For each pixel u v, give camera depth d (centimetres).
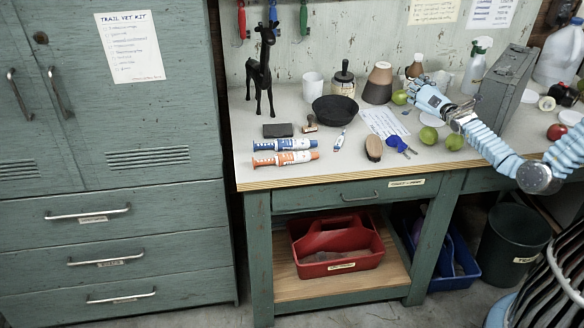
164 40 119.3
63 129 130.9
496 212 214.8
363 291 192.7
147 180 147.9
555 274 145.2
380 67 170.9
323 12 170.0
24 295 172.9
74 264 161.4
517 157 122.6
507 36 190.5
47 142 132.7
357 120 165.8
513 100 148.1
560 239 145.7
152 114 132.7
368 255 189.2
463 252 221.9
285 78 184.9
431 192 158.9
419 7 175.3
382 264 201.2
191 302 193.9
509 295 185.9
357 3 170.1
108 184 146.3
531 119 167.9
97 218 154.3
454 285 211.2
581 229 138.4
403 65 190.7
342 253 205.0
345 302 195.8
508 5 181.3
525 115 170.0
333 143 154.5
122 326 197.6
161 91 128.5
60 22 111.9
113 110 129.8
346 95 172.7
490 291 214.6
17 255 159.1
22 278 166.9
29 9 109.0
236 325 198.7
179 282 184.0
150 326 197.8
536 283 157.0
